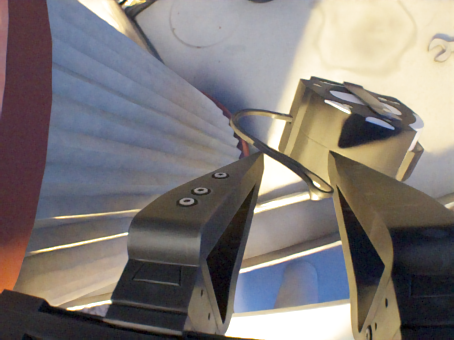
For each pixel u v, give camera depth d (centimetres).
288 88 35.2
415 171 31.6
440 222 6.7
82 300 39.5
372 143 14.1
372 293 9.5
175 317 6.6
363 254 10.3
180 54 38.5
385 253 7.0
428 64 31.4
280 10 35.6
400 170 15.5
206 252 7.9
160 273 7.5
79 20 12.5
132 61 16.6
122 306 6.9
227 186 10.0
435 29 31.2
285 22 35.4
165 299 6.9
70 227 11.7
